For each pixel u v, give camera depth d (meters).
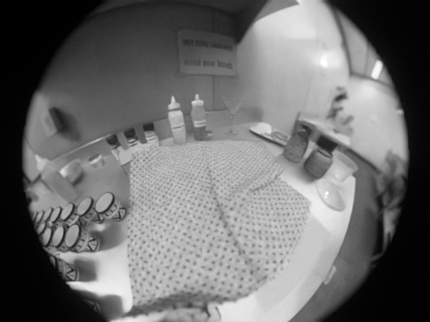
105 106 0.267
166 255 0.120
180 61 0.309
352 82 1.267
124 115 0.332
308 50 0.448
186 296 0.066
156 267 0.101
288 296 0.058
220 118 0.546
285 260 0.099
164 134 0.460
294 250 0.116
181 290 0.078
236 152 0.363
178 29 0.217
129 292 0.056
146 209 0.185
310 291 0.050
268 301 0.060
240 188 0.208
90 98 0.211
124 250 0.111
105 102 0.259
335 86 1.061
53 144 0.158
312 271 0.077
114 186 0.229
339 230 0.113
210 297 0.067
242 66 0.420
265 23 0.273
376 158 1.128
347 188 0.195
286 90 0.639
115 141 0.283
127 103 0.313
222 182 0.241
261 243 0.129
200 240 0.146
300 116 0.912
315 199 0.194
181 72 0.340
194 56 0.316
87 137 0.275
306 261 0.094
